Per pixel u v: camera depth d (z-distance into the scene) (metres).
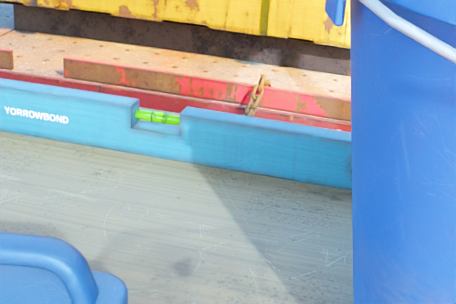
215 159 0.695
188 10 1.646
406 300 0.373
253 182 0.684
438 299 0.354
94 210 0.598
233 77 1.672
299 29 1.641
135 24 1.772
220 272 0.546
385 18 0.285
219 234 0.594
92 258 0.536
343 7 0.333
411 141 0.327
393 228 0.362
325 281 0.555
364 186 0.383
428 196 0.331
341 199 0.677
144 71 1.510
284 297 0.529
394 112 0.331
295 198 0.667
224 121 0.676
